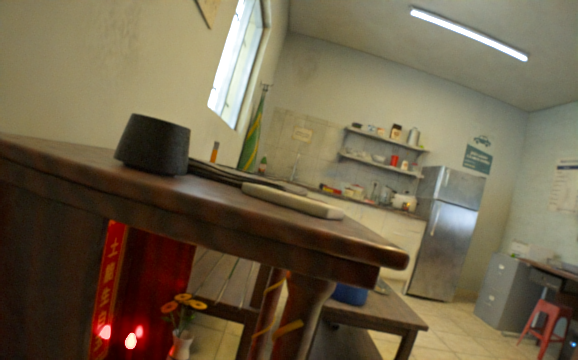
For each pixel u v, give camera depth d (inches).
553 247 122.99
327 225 14.66
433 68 151.36
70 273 14.15
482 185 137.28
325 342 64.88
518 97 147.18
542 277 95.99
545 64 108.27
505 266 121.08
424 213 144.60
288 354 14.80
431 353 83.62
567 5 71.60
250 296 50.55
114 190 12.53
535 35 93.97
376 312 53.89
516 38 100.86
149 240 37.55
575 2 67.98
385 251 12.71
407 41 133.54
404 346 53.78
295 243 12.69
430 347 87.71
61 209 14.06
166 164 16.19
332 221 17.11
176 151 16.57
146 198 12.53
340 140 159.69
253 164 114.70
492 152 160.57
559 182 127.72
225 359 59.71
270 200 18.44
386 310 56.13
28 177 13.22
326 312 53.95
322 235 12.66
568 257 112.68
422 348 86.03
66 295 14.17
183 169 17.26
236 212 12.60
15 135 15.41
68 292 14.17
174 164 16.54
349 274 13.48
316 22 140.93
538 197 140.63
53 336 14.23
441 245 137.80
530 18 86.68
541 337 91.75
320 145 159.66
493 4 88.48
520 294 114.40
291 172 159.87
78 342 14.25
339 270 13.47
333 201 138.33
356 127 152.87
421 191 153.96
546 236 129.12
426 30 119.49
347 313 52.04
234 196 16.35
